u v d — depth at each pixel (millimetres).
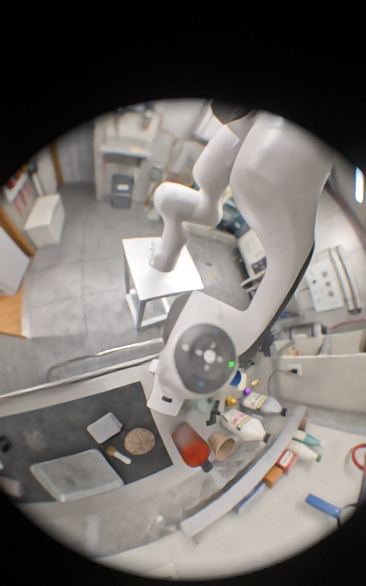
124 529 159
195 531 129
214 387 107
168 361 109
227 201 1165
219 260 1907
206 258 1771
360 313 827
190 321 123
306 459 283
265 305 159
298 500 157
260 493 228
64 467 208
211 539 129
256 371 672
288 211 68
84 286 991
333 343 738
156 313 1323
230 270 2002
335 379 432
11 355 445
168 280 600
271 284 146
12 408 167
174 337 113
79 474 226
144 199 1308
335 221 702
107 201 1095
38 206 454
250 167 52
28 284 685
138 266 534
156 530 172
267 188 60
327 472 183
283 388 750
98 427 283
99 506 215
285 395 739
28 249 584
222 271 1897
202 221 328
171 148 616
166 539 137
